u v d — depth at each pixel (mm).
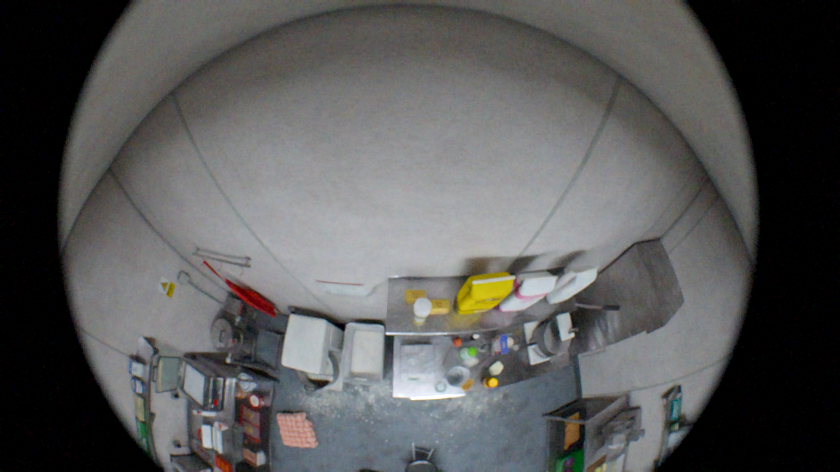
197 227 707
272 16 132
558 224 654
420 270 917
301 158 455
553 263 923
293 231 697
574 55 227
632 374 695
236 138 383
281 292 1356
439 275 962
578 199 546
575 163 438
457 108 366
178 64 91
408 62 297
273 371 1617
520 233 696
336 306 1499
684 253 508
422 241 730
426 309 669
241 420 979
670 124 218
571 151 411
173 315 834
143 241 627
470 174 497
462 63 293
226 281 1111
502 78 306
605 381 1018
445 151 448
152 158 338
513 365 1200
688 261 448
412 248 768
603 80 243
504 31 232
